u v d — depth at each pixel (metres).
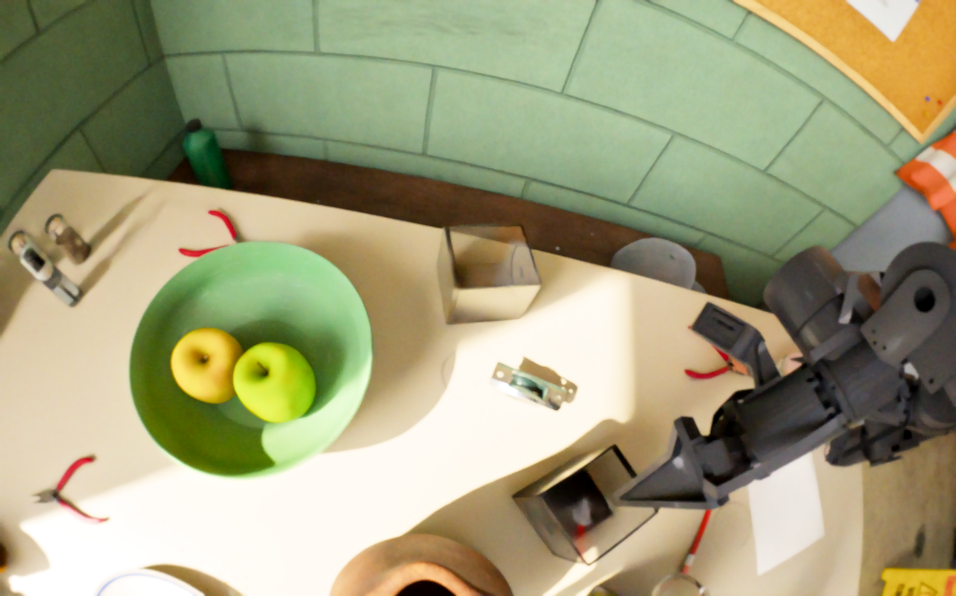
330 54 0.649
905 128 0.474
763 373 0.219
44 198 0.375
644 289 0.484
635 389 0.409
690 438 0.188
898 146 0.519
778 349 0.481
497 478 0.337
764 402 0.196
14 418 0.223
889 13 0.286
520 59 0.633
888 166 0.575
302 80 0.707
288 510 0.285
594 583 0.293
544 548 0.308
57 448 0.234
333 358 0.349
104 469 0.246
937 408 0.159
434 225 0.844
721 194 0.821
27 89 0.283
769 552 0.318
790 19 0.403
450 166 0.901
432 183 0.910
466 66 0.661
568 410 0.384
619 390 0.405
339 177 0.872
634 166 0.812
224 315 0.347
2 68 0.203
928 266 0.107
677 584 0.297
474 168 0.898
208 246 0.400
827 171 0.664
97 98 0.472
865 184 0.647
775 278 0.213
